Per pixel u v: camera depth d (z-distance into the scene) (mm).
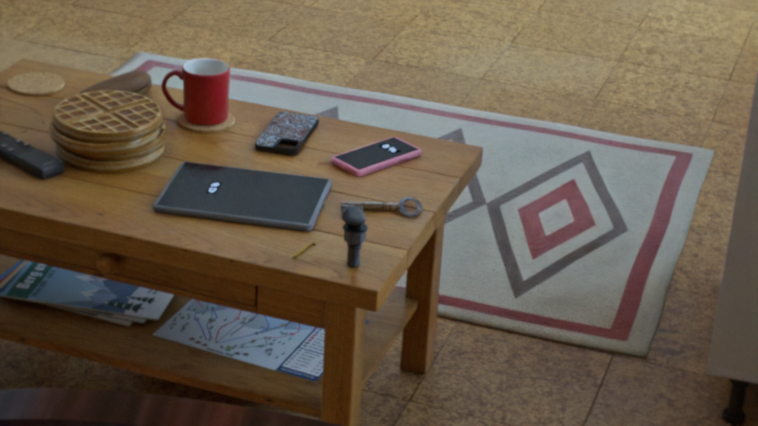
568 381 2874
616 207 3510
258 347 2632
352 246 2319
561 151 3762
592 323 3053
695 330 3062
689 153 3794
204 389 2783
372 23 4486
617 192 3579
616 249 3332
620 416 2782
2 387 2753
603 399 2827
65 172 2563
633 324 3058
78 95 2657
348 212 2308
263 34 4361
